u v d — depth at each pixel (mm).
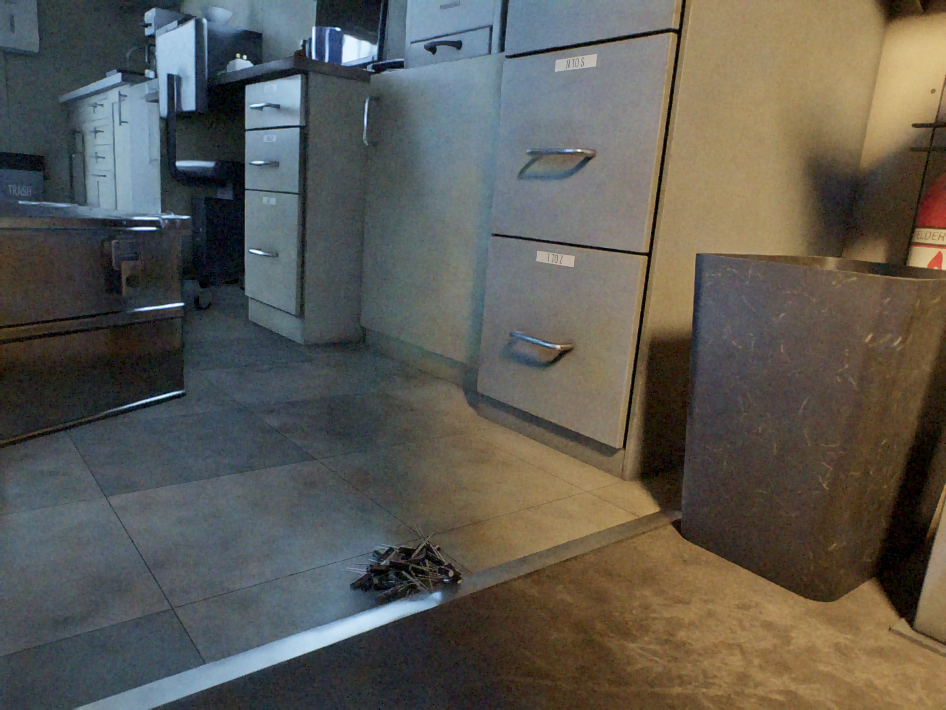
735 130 1095
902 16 1300
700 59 1004
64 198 5006
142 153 3323
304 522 902
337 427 1276
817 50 1187
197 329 2023
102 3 4884
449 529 915
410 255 1710
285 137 1866
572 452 1217
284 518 909
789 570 822
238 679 606
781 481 813
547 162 1183
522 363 1273
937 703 647
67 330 1127
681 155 1027
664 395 1138
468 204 1517
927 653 724
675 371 1142
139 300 1254
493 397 1346
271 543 842
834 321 739
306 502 960
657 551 899
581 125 1118
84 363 1173
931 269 974
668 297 1085
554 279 1192
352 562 814
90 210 1311
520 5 1204
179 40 2210
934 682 678
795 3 1117
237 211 2875
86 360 1175
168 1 4494
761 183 1173
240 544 834
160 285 1292
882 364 715
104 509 894
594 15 1079
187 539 836
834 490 766
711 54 1017
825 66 1214
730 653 698
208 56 3164
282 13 3343
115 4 4932
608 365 1114
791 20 1121
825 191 1312
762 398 817
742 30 1049
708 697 632
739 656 696
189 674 605
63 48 4804
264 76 1902
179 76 2239
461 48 1595
